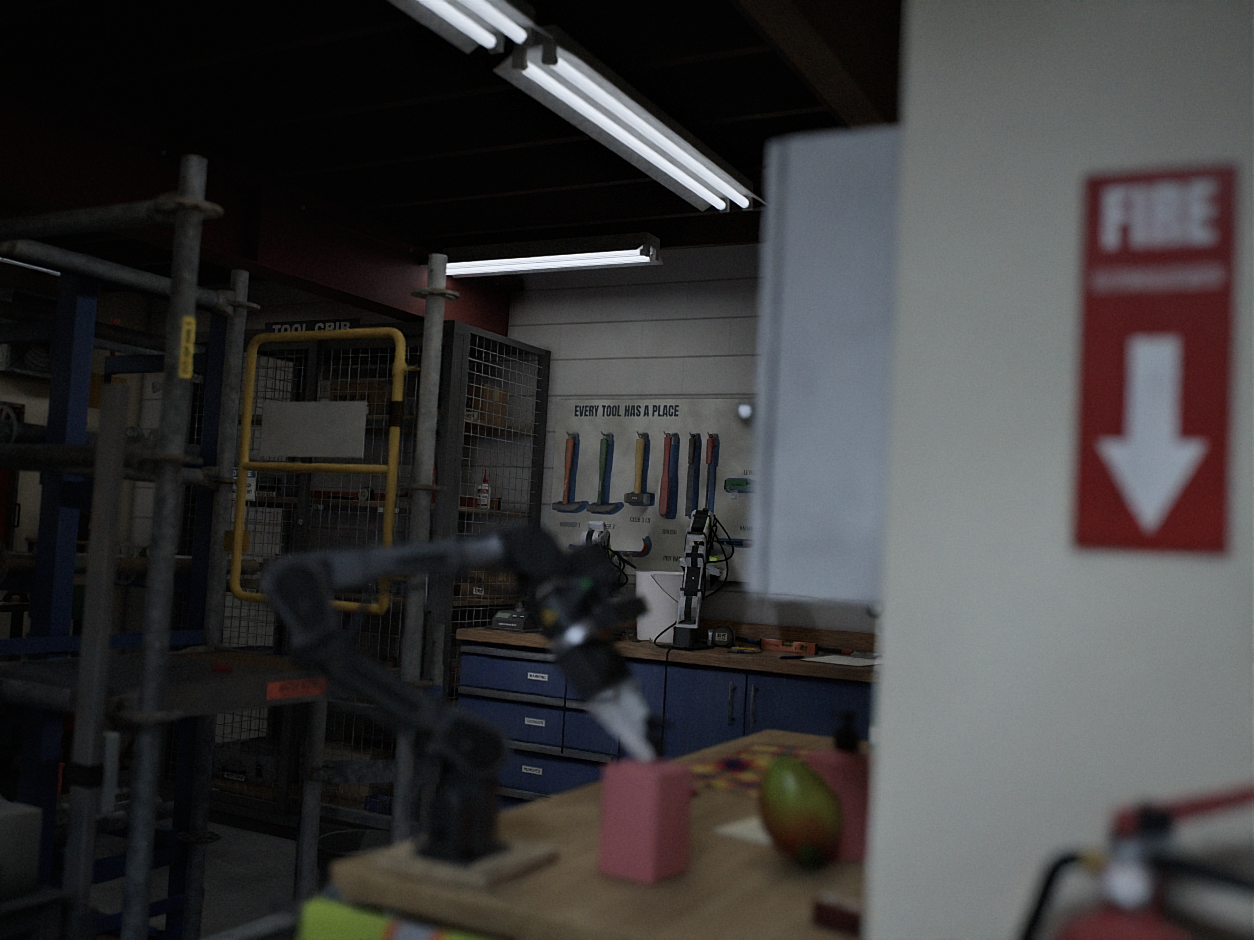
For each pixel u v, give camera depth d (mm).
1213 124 971
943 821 1028
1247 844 920
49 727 2981
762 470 1184
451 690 4899
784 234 1191
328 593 1294
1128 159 1000
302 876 3179
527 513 5230
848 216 1162
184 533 5262
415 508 3023
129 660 2863
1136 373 981
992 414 1035
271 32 2911
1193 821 866
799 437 1168
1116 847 883
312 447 3200
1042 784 993
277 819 4865
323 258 4319
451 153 3660
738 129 3658
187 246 2332
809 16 2577
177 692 2498
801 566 1157
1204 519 949
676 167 3509
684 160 3323
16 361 5790
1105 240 1000
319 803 3208
